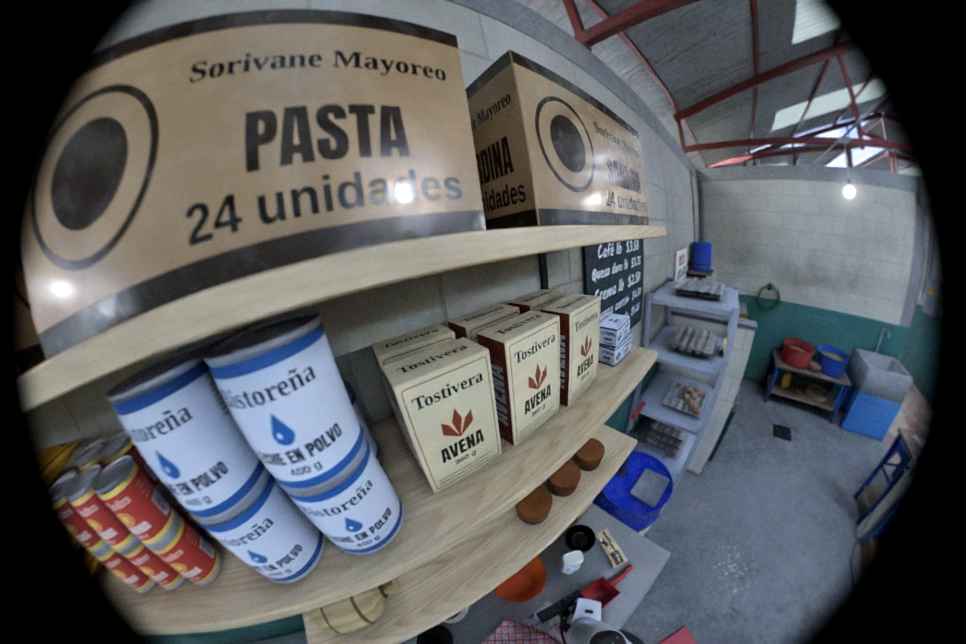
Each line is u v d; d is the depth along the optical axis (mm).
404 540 194
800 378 1399
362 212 135
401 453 328
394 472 292
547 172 213
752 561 500
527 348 297
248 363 108
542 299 424
